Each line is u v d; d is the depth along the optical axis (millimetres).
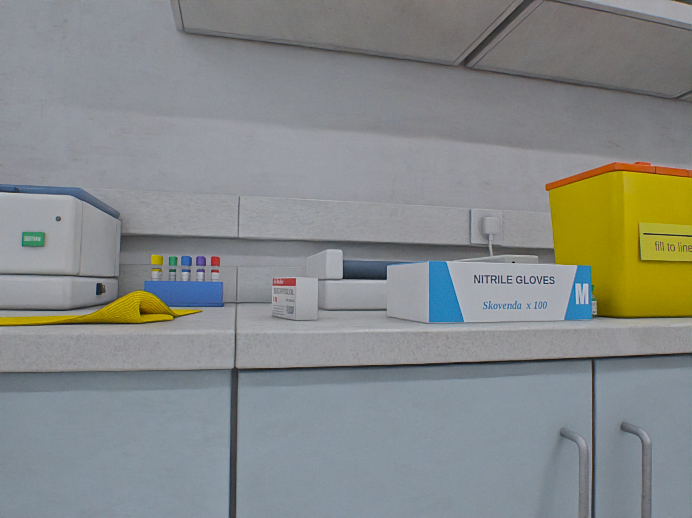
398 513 459
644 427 533
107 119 978
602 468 516
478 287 534
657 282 626
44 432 392
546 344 486
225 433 426
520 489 491
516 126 1206
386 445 460
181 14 948
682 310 635
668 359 547
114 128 981
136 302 456
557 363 510
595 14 920
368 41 1052
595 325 505
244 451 429
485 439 485
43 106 950
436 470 471
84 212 692
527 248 1173
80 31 975
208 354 408
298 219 1009
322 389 449
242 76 1050
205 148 1022
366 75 1119
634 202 618
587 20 943
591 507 518
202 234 962
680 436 545
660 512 532
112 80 985
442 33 1012
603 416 521
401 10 928
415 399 470
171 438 415
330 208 1027
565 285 571
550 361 510
